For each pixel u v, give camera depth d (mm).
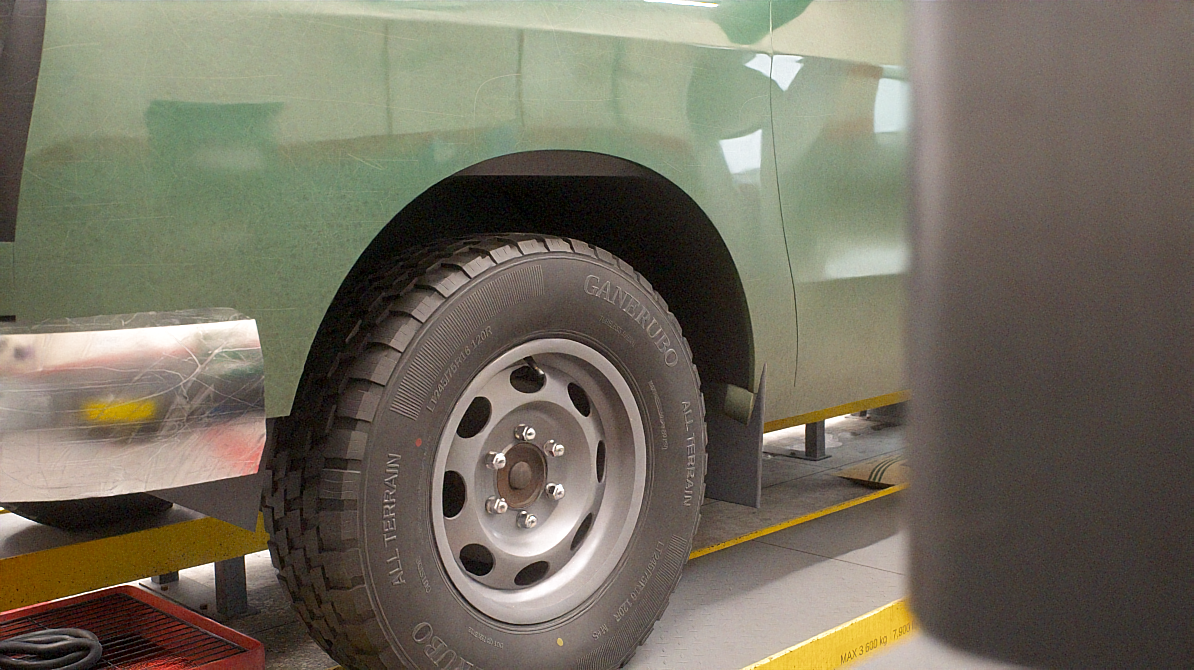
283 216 1429
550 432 1905
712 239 2023
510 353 1751
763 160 2049
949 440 222
